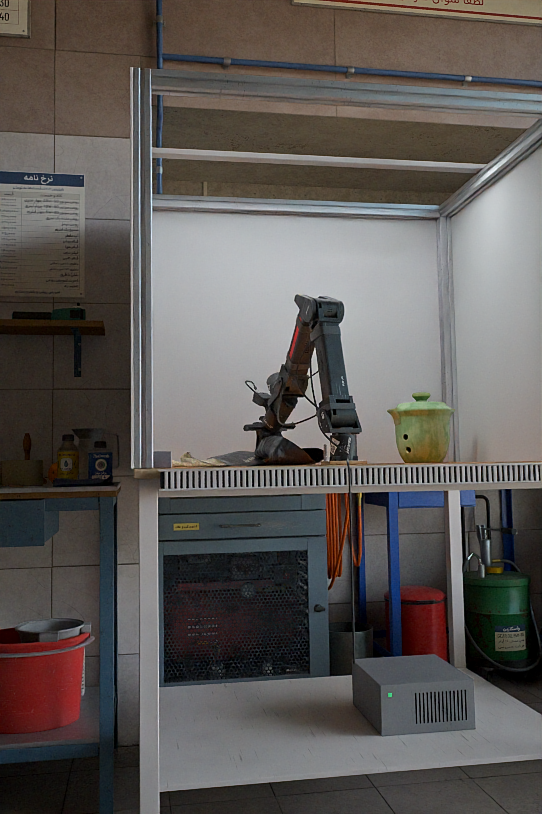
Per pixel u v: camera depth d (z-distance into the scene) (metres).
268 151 3.086
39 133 2.606
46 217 2.580
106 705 2.004
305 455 2.024
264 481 1.626
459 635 2.502
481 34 2.918
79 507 2.037
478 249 2.418
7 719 2.037
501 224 2.264
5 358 2.525
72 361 2.560
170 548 2.710
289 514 2.792
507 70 2.924
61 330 2.471
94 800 2.088
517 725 1.946
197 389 2.479
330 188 3.504
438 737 1.871
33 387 2.532
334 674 2.923
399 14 2.863
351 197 3.518
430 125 2.873
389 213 2.594
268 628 2.753
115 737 2.469
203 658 2.949
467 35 2.907
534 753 1.758
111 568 2.035
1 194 2.561
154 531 1.616
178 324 2.486
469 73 2.896
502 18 2.930
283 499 2.793
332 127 2.876
